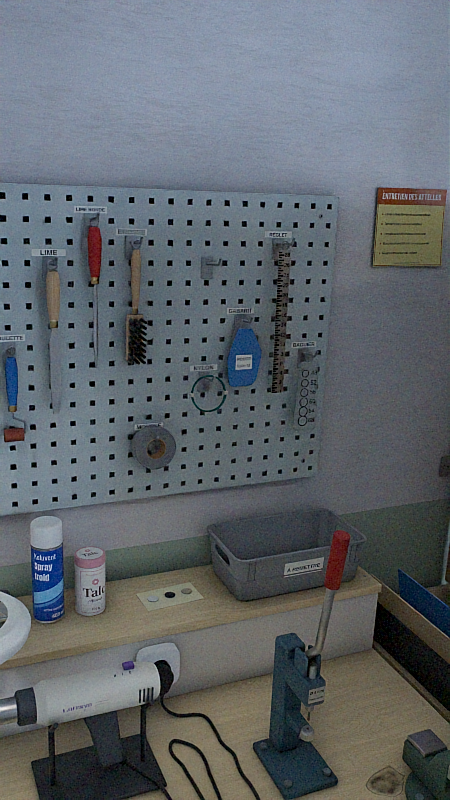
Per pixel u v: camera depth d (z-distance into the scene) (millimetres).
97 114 1316
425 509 1880
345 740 1354
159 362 1465
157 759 1291
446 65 1565
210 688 1480
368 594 1582
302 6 1410
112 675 1192
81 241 1343
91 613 1422
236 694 1465
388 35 1495
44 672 1324
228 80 1392
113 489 1499
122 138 1344
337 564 1090
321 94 1472
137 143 1357
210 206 1421
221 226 1440
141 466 1510
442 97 1582
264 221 1473
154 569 1613
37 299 1340
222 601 1493
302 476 1675
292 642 1255
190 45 1348
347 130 1515
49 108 1283
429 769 1196
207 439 1554
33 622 1396
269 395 1585
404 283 1671
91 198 1351
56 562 1367
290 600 1507
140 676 1202
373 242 1610
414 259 1657
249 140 1439
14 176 1290
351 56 1476
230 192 1429
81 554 1412
